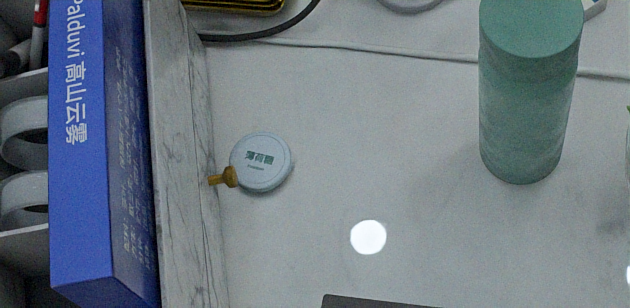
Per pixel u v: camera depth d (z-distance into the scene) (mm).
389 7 799
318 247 726
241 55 812
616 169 711
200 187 690
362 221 729
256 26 823
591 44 761
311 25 813
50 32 560
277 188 753
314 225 734
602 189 707
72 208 505
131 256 523
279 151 751
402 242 716
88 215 502
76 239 497
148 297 539
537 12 549
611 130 726
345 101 776
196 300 613
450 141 745
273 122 779
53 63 549
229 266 731
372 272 710
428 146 746
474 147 739
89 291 502
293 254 727
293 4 826
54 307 662
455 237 711
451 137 746
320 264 720
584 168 716
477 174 729
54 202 509
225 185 762
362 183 743
